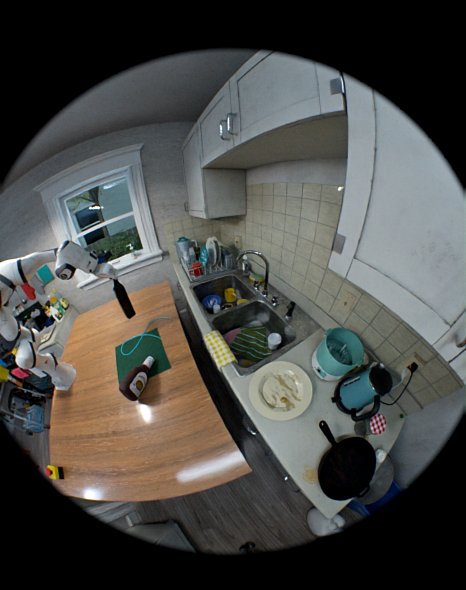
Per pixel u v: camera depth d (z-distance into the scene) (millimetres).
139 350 687
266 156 466
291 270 870
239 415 1102
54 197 477
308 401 442
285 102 125
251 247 1177
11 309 516
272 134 240
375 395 271
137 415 424
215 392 1295
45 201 427
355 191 164
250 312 1006
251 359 842
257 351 882
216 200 868
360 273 231
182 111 481
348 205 192
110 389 494
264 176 694
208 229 1521
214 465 298
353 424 332
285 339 851
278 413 428
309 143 254
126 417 406
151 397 498
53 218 573
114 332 785
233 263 1407
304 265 757
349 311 573
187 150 732
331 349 560
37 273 682
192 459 312
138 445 322
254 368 611
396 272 158
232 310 912
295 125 170
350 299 549
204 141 500
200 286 1177
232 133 302
